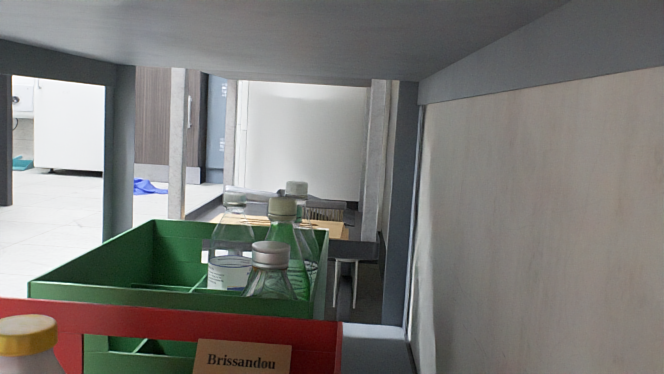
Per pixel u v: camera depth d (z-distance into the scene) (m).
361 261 1.792
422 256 0.829
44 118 3.378
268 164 1.771
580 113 0.286
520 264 0.367
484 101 0.499
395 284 0.966
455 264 0.581
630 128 0.234
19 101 3.627
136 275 0.846
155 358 0.562
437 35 0.415
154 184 3.287
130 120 0.955
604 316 0.246
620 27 0.225
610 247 0.245
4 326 0.374
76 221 2.160
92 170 3.404
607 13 0.238
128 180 0.966
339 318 1.229
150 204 2.623
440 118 0.743
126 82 0.948
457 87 0.575
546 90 0.339
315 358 0.473
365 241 1.152
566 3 0.284
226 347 0.437
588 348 0.260
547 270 0.318
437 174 0.737
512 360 0.371
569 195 0.294
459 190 0.585
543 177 0.335
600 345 0.248
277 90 1.745
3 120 2.333
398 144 0.940
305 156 1.763
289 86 1.742
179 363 0.561
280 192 1.681
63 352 0.482
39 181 3.133
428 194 0.808
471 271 0.506
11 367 0.364
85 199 2.652
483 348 0.447
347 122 1.746
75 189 2.929
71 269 0.642
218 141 3.428
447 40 0.437
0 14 0.442
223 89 3.392
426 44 0.467
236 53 0.638
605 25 0.239
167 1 0.344
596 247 0.258
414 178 0.938
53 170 3.529
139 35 0.524
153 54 0.715
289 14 0.364
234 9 0.358
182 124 1.148
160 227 0.905
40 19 0.457
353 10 0.337
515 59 0.371
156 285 0.825
